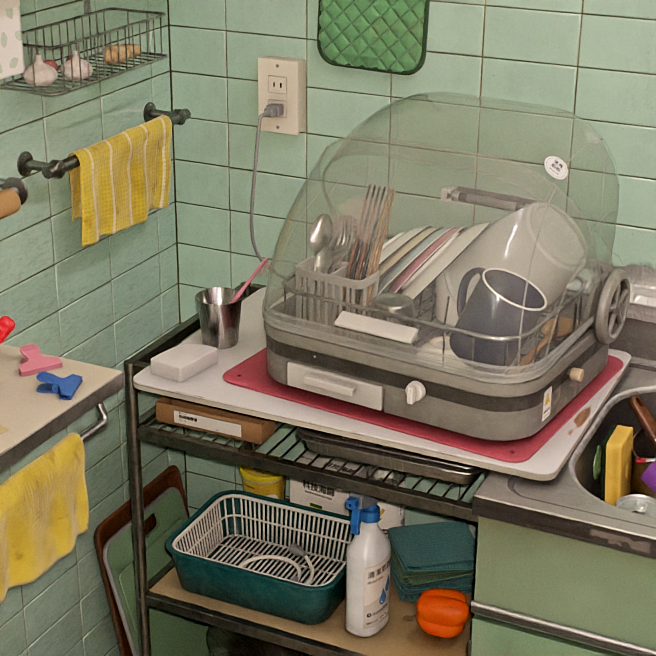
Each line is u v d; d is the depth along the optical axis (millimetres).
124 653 2479
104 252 2310
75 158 2072
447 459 1847
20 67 1742
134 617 2470
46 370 1894
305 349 1950
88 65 1983
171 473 2628
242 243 2461
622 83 2058
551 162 1861
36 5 2028
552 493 1789
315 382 1936
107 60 2088
